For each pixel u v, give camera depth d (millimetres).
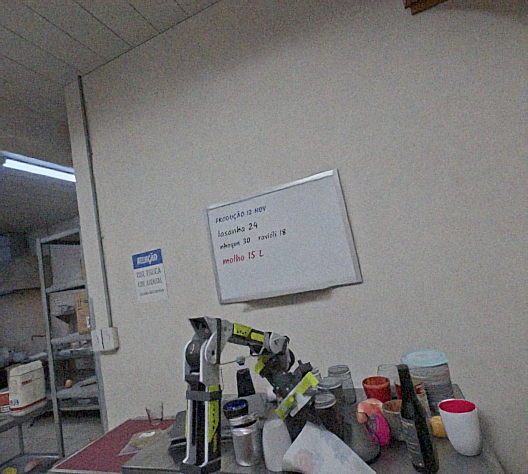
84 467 1292
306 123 1521
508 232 1206
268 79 1606
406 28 1376
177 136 1799
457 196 1274
